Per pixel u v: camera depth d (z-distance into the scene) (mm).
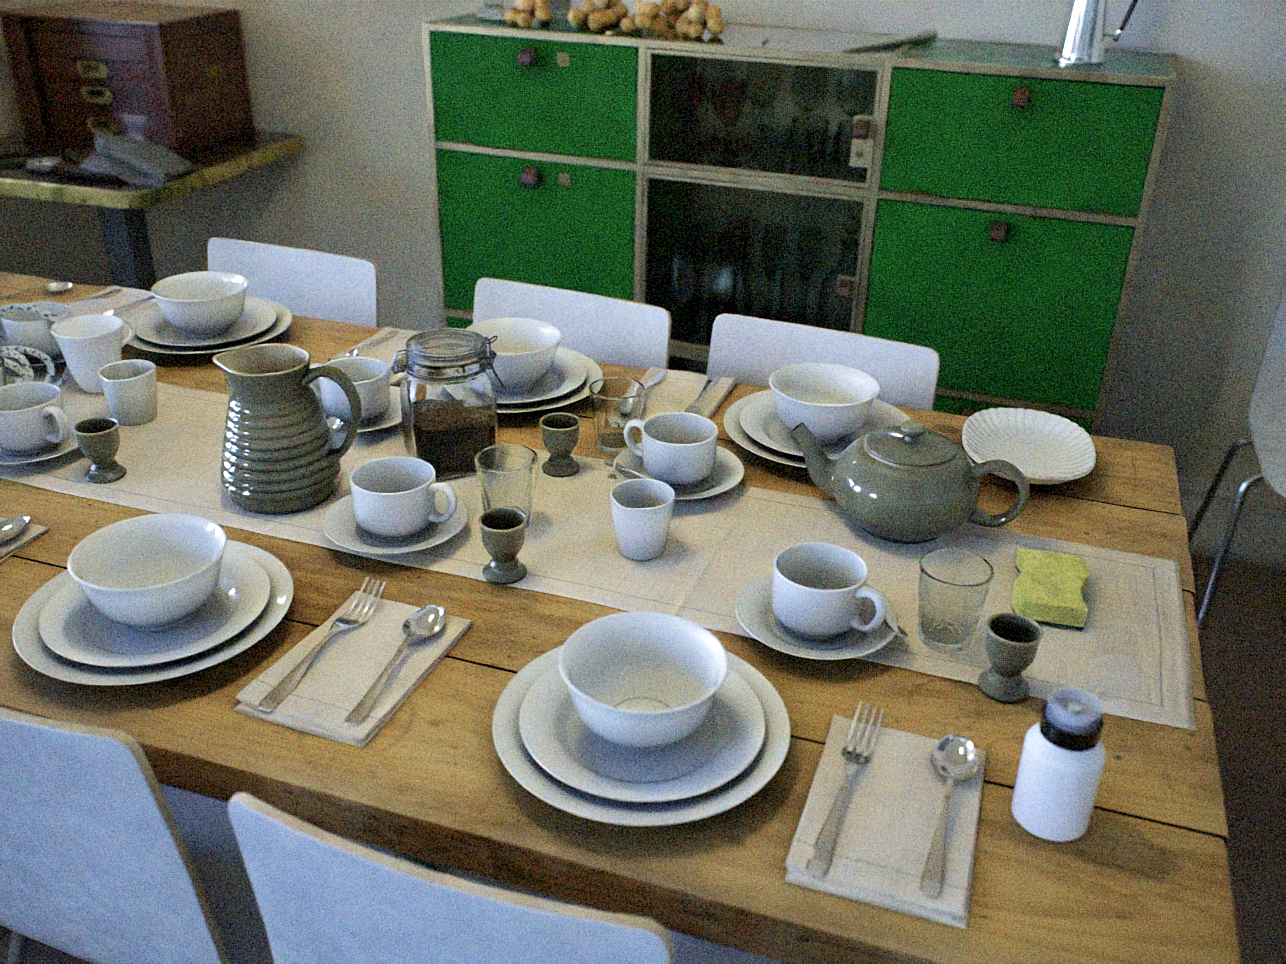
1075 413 2410
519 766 963
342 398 1528
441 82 2604
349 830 974
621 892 901
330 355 1799
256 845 864
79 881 1050
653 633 1051
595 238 2630
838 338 1721
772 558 1302
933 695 1095
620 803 936
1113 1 2415
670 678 1049
